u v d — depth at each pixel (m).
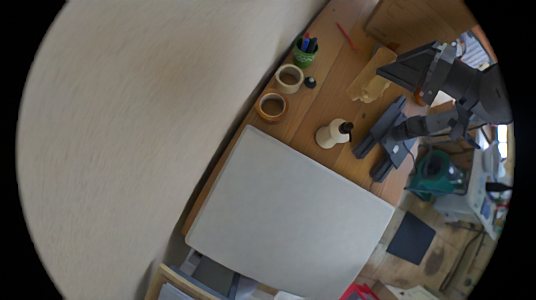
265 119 0.480
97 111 0.100
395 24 0.431
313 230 0.458
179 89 0.201
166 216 0.373
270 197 0.468
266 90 0.535
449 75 0.114
